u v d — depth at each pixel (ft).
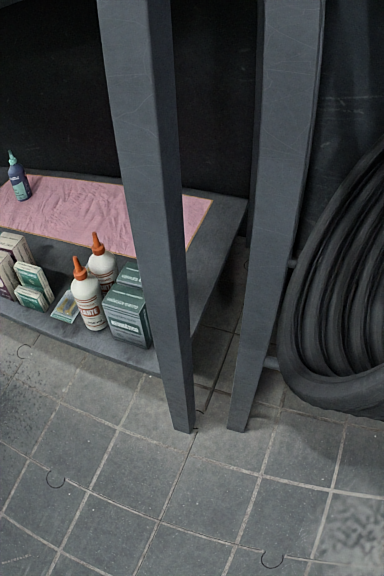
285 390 2.660
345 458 2.232
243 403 2.058
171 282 1.245
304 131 0.820
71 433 2.475
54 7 2.434
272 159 0.916
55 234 3.085
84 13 2.446
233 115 2.855
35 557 1.782
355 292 2.677
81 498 2.133
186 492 2.173
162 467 2.303
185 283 1.393
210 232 2.996
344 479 2.124
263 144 0.893
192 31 2.373
